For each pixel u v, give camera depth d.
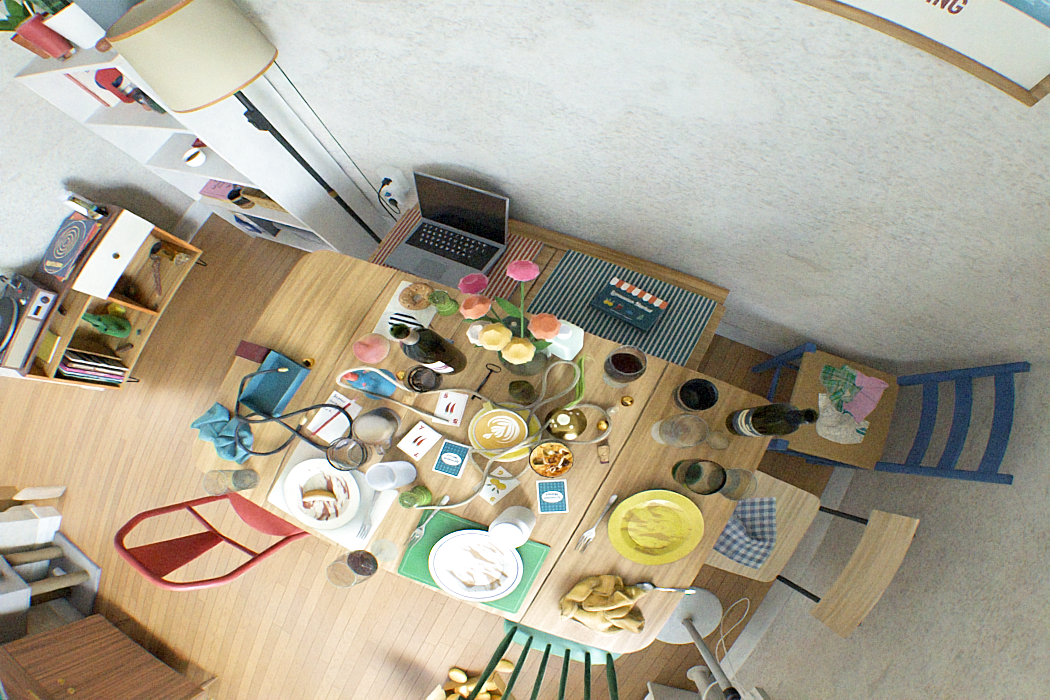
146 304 1.566
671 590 0.849
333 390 0.924
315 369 0.931
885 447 1.385
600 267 1.249
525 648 1.042
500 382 0.927
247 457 0.895
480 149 0.957
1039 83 0.271
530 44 0.553
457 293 0.958
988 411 0.971
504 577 0.843
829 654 1.027
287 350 0.939
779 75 0.471
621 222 1.126
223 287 1.761
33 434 1.636
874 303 1.003
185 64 0.443
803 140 0.588
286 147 0.865
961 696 0.568
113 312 1.508
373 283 0.964
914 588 0.907
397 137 0.988
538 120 0.778
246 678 1.459
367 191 1.435
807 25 0.364
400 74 0.705
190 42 0.409
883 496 1.258
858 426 1.183
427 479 0.894
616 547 0.846
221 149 0.810
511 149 0.921
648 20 0.443
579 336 0.809
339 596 1.544
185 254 1.569
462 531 0.851
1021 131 0.356
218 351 1.709
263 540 1.577
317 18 0.539
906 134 0.474
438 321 0.948
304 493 0.865
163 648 1.465
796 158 0.639
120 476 1.610
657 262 1.298
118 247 1.187
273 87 0.818
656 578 0.862
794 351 1.317
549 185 1.047
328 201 1.312
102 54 0.423
